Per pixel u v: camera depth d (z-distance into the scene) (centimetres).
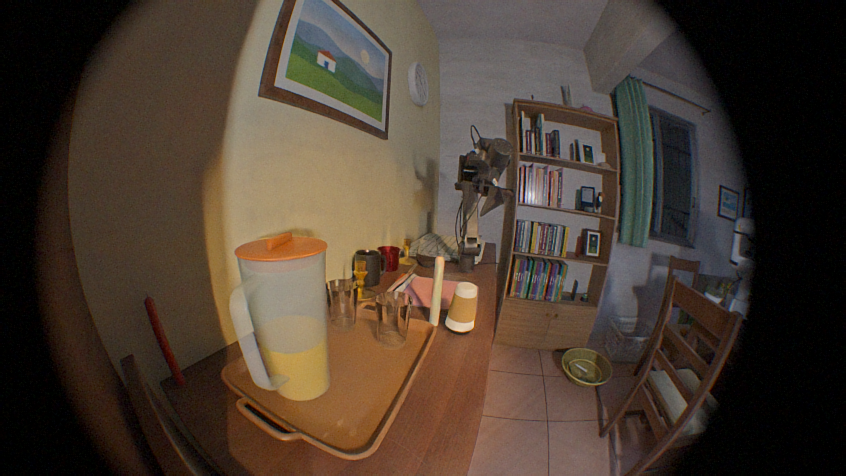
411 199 132.5
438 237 148.1
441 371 38.2
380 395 32.0
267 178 46.2
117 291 17.5
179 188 27.7
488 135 165.5
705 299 25.3
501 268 182.5
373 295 68.6
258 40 31.7
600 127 115.4
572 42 102.9
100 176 13.2
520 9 89.7
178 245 29.0
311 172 59.0
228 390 27.4
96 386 6.1
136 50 10.7
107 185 14.7
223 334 38.4
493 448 80.2
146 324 22.3
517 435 84.9
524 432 85.6
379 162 92.9
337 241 74.3
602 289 124.8
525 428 88.2
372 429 25.4
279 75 39.4
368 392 32.5
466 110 167.3
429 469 19.2
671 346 63.7
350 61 60.2
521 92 145.1
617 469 38.6
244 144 38.7
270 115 42.6
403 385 34.0
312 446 21.6
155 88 17.3
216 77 27.3
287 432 23.0
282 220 52.4
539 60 129.1
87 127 8.8
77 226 10.6
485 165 55.6
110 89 10.0
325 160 63.3
